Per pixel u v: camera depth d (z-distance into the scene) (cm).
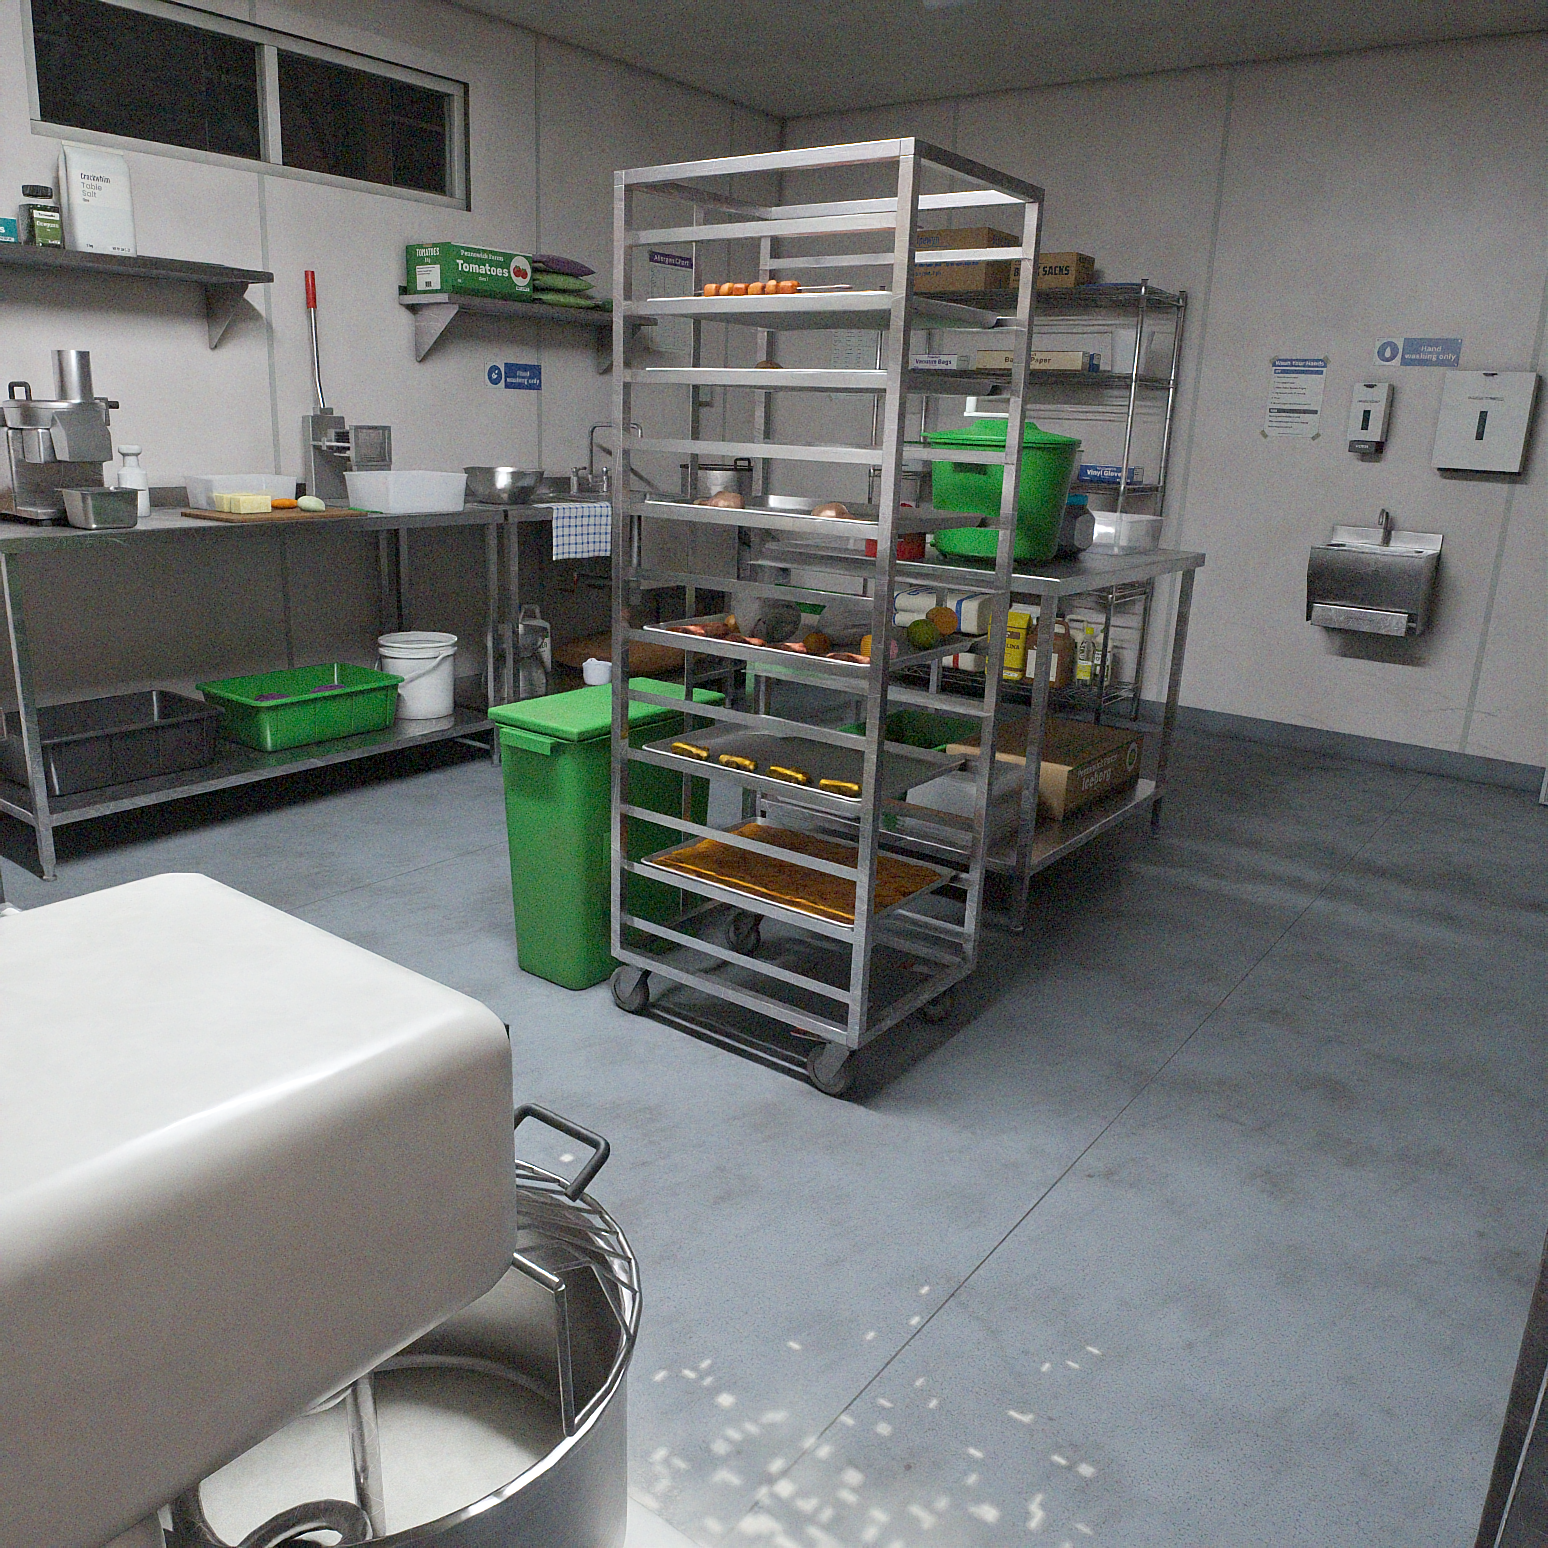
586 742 254.6
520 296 458.1
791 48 480.7
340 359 433.4
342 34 408.5
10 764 340.7
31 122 342.6
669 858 257.5
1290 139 466.2
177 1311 57.0
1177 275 501.9
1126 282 514.8
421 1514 99.1
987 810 250.2
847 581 628.5
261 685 412.0
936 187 556.4
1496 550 453.5
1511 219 429.1
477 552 500.0
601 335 527.1
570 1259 106.6
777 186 602.8
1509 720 462.3
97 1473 55.1
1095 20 430.6
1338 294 467.7
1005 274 525.0
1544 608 447.9
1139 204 504.9
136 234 369.4
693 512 226.2
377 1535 96.0
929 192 558.9
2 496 327.2
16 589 300.5
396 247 442.0
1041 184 527.5
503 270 449.2
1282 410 488.4
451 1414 109.7
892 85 528.4
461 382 476.9
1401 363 459.6
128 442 380.4
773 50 484.3
